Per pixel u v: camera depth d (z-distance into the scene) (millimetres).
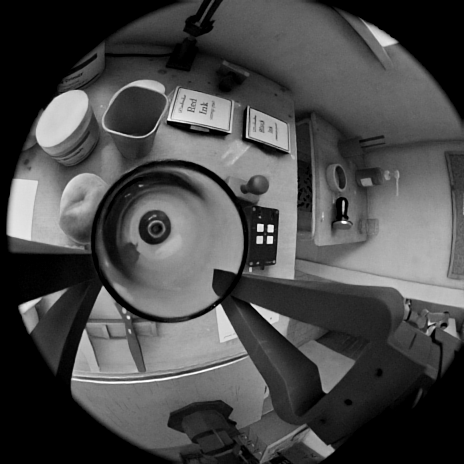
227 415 345
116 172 193
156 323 234
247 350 57
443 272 369
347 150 500
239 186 280
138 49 155
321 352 1457
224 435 238
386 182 606
